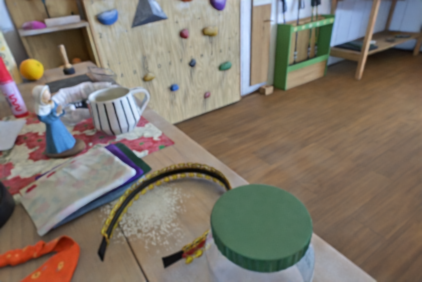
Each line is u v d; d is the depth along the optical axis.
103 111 0.481
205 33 2.153
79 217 0.347
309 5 2.814
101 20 1.701
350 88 2.820
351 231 1.325
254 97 2.815
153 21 1.894
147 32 1.919
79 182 0.381
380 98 2.563
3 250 0.311
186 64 2.202
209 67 2.340
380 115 2.285
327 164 1.782
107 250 0.300
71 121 0.570
